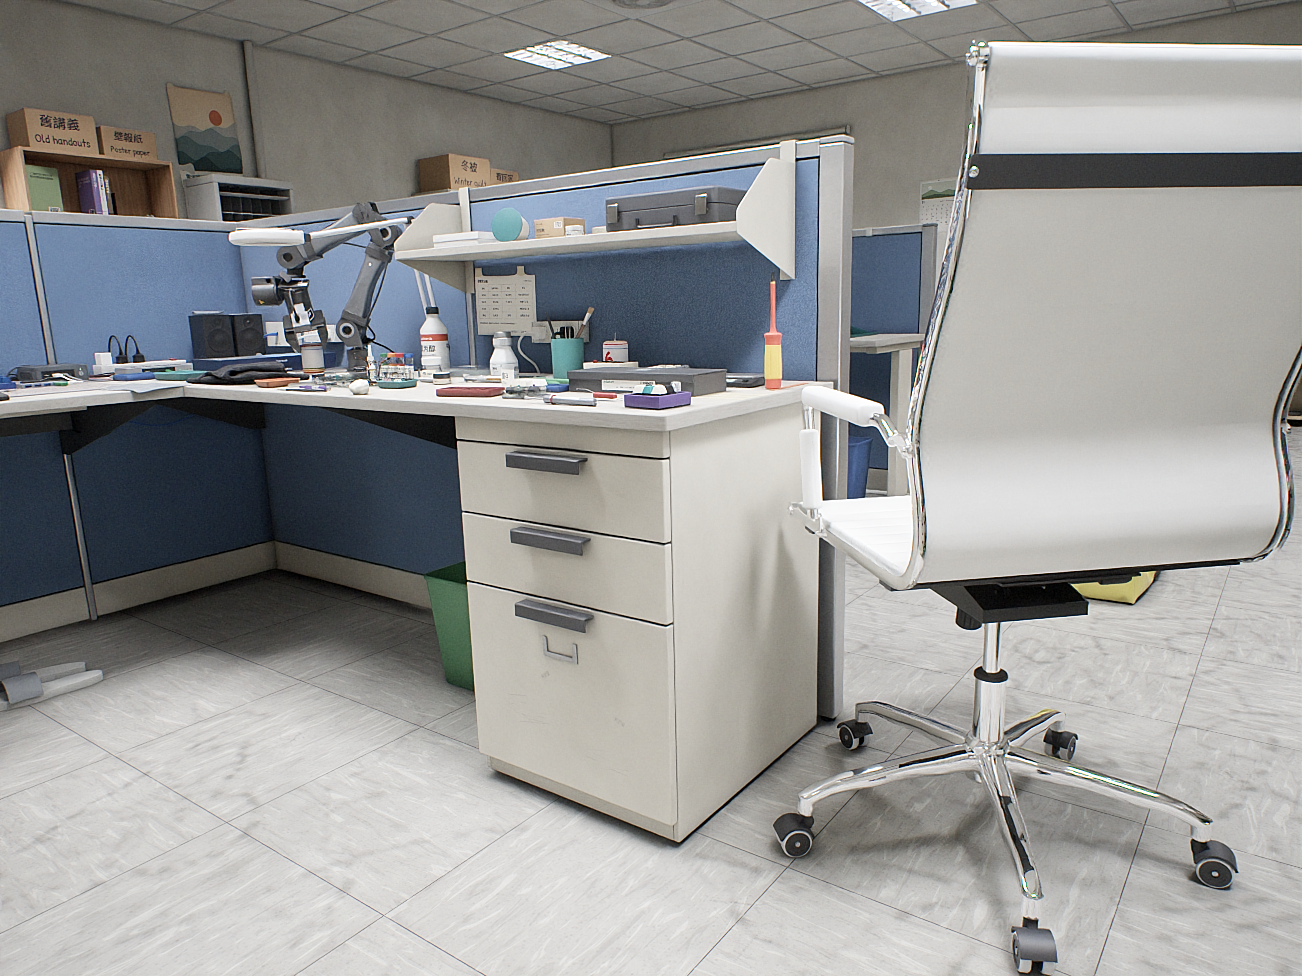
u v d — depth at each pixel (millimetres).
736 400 1482
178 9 5226
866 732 1815
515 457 1505
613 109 8238
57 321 2550
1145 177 986
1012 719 1940
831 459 1824
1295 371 1173
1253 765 1725
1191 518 1186
